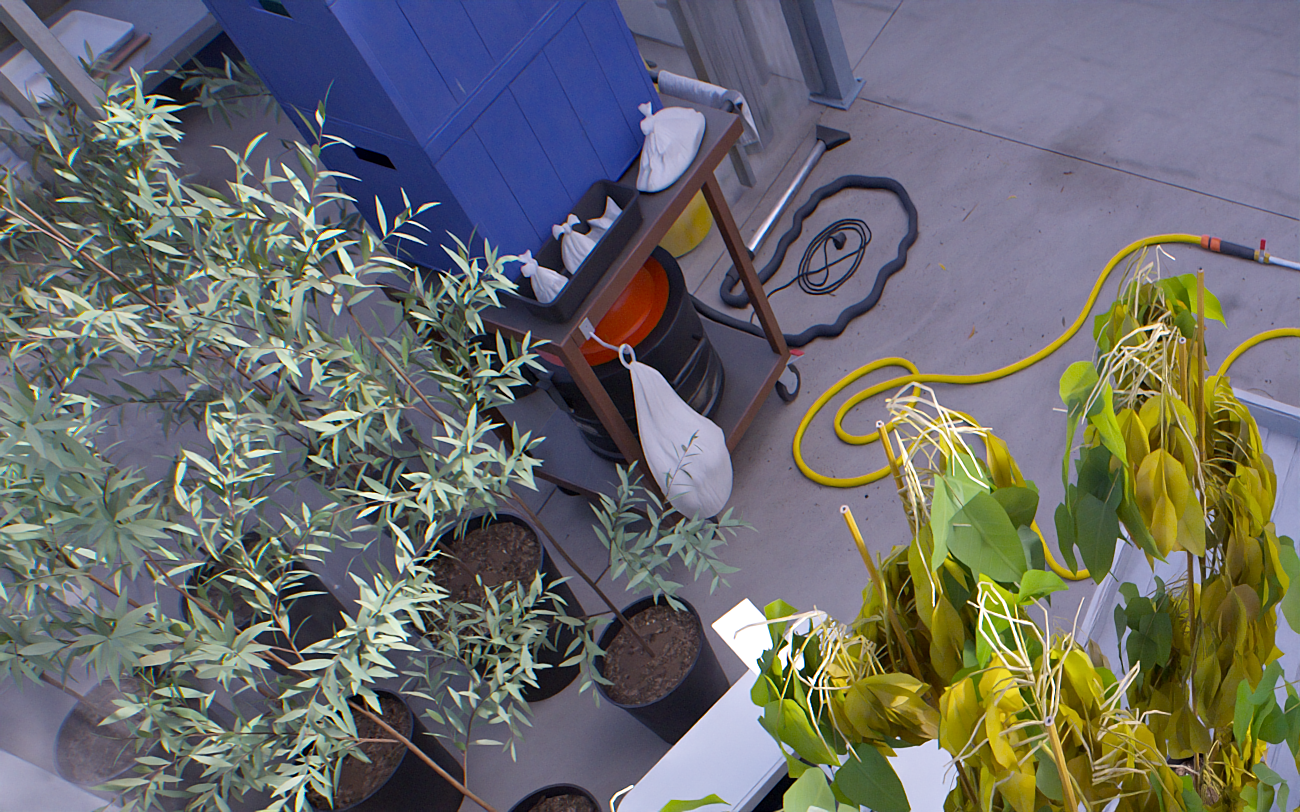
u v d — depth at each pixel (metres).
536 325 2.155
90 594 2.708
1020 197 3.371
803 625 2.039
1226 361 3.004
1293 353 3.044
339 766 1.639
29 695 2.573
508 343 2.865
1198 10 3.831
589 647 2.087
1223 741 1.266
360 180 2.064
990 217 3.329
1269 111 3.557
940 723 0.642
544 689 2.519
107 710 2.301
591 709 2.536
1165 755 1.081
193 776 2.343
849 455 2.890
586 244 2.179
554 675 2.511
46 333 1.569
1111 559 0.718
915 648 0.803
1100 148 3.479
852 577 2.704
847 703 0.669
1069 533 0.782
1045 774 0.826
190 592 2.432
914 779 1.887
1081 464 0.782
